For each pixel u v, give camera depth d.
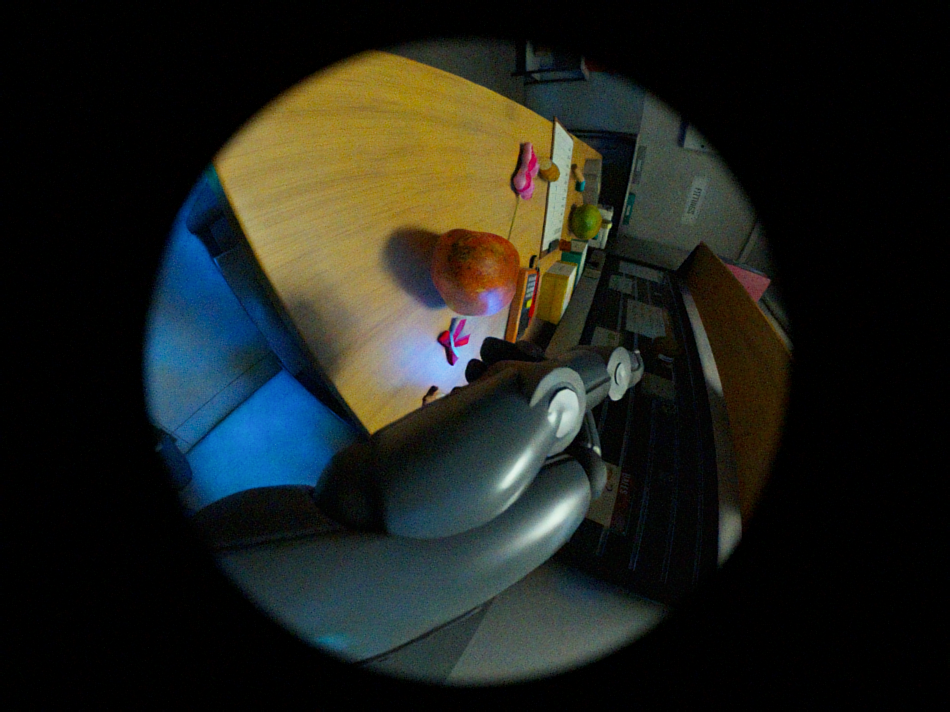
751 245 1.359
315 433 0.663
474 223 0.276
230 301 0.636
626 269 1.307
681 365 0.705
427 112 0.153
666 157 1.410
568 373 0.054
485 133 0.224
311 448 0.624
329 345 0.167
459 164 0.212
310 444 0.634
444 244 0.163
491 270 0.165
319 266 0.139
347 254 0.154
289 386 0.816
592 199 0.859
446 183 0.209
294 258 0.123
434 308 0.269
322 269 0.142
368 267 0.174
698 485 0.423
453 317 0.312
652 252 1.709
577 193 0.758
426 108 0.150
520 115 0.266
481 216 0.283
